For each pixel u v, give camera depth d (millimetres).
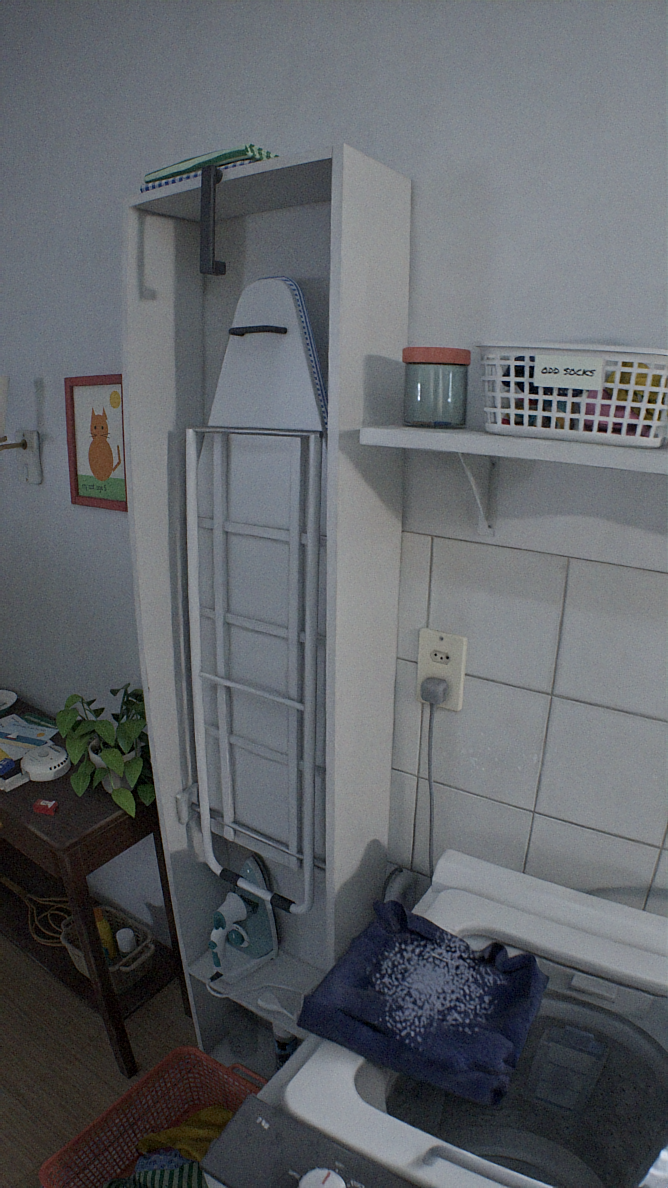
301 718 1054
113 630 1430
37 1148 1184
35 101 1191
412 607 1010
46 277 1286
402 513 986
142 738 1402
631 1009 756
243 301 944
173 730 1189
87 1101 1336
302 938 1343
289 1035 1333
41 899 1729
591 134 704
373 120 842
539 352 656
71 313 1267
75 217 1200
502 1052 604
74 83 1119
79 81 1111
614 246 734
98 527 1372
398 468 943
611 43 652
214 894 1371
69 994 1658
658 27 616
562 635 895
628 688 862
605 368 629
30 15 1143
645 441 637
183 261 1003
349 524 857
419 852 1123
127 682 1451
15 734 1527
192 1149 1142
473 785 1031
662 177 679
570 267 769
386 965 713
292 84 887
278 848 1134
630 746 879
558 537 871
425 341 898
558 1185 867
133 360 965
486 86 749
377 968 734
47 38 1131
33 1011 1580
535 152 747
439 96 785
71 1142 1051
